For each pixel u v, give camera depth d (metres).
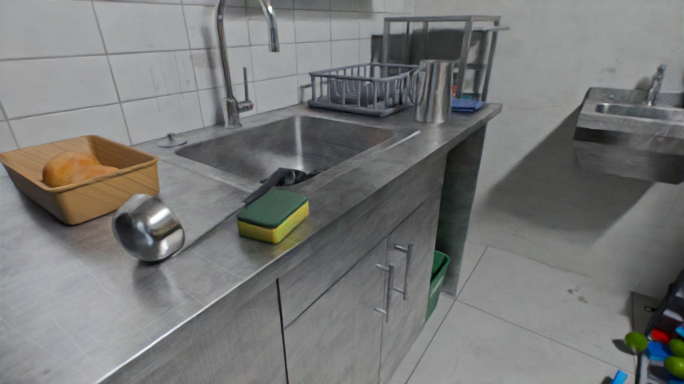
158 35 0.844
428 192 0.965
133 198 0.408
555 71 1.567
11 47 0.646
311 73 1.195
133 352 0.313
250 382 0.522
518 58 1.632
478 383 1.270
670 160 1.199
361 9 1.465
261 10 1.064
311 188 0.614
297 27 1.200
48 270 0.420
